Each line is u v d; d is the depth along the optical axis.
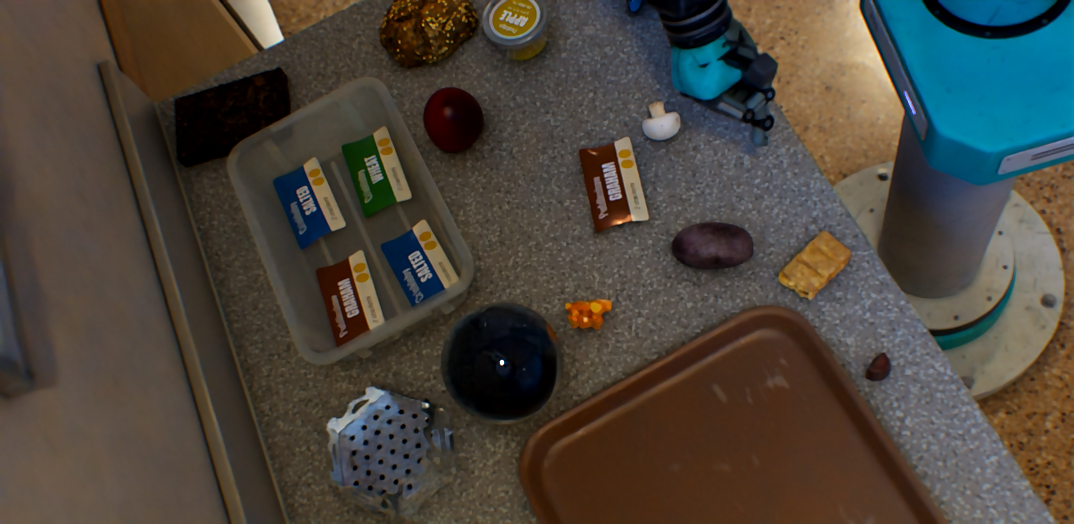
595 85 1.187
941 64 1.112
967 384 1.806
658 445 1.006
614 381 1.044
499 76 1.219
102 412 0.833
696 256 1.041
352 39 1.287
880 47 1.198
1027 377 1.844
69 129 1.048
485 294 1.112
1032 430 1.808
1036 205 1.963
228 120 1.250
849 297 1.028
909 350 0.995
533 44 1.193
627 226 1.108
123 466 0.824
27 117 0.965
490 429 1.051
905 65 1.127
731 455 0.988
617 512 0.989
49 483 0.714
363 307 1.118
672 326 1.054
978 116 1.080
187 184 1.251
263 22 2.537
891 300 1.018
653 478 0.994
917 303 1.794
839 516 0.946
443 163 1.188
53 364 0.795
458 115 1.137
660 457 1.001
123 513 0.789
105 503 0.771
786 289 1.044
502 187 1.159
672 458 0.998
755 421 0.996
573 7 1.236
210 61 1.784
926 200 1.495
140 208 1.127
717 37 0.910
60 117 1.040
